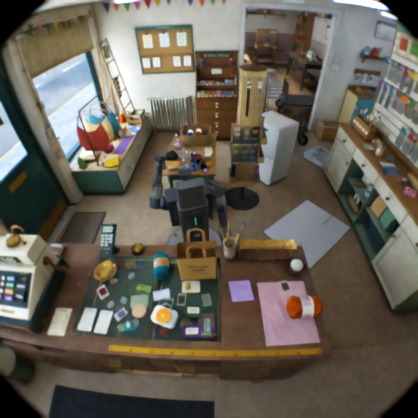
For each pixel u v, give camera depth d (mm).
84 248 1499
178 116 4456
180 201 1670
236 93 3777
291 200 3143
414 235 1727
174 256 1447
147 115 4204
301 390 1623
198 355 1047
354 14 3093
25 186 2353
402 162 2281
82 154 3103
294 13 7644
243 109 2227
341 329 1937
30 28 1880
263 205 3084
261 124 2389
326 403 1540
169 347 1074
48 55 2412
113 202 3183
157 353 1053
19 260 1079
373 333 1887
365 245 2459
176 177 2462
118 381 1688
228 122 4057
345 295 2163
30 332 1068
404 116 2130
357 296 2148
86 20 2963
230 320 1163
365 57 3415
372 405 1475
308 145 4193
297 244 2610
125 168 3253
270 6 3135
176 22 3338
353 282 2257
